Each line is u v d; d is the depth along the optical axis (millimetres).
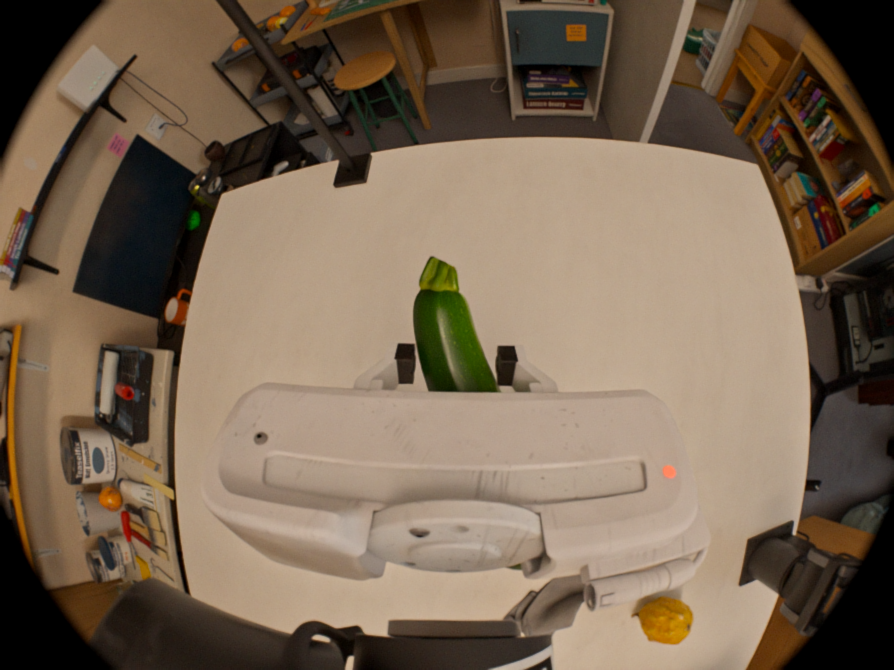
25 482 305
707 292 338
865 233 461
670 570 75
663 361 336
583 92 1133
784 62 535
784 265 311
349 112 1609
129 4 364
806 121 599
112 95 517
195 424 460
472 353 170
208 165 1085
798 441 258
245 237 518
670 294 350
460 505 81
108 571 433
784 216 936
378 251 445
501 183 429
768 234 326
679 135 1165
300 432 116
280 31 828
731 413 300
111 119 555
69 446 426
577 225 394
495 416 125
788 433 267
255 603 367
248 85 1187
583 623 280
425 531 80
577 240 390
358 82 1016
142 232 690
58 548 338
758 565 213
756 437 282
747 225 337
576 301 375
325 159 1472
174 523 867
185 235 958
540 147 431
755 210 337
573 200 402
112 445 573
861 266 630
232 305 490
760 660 350
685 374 326
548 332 374
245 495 83
